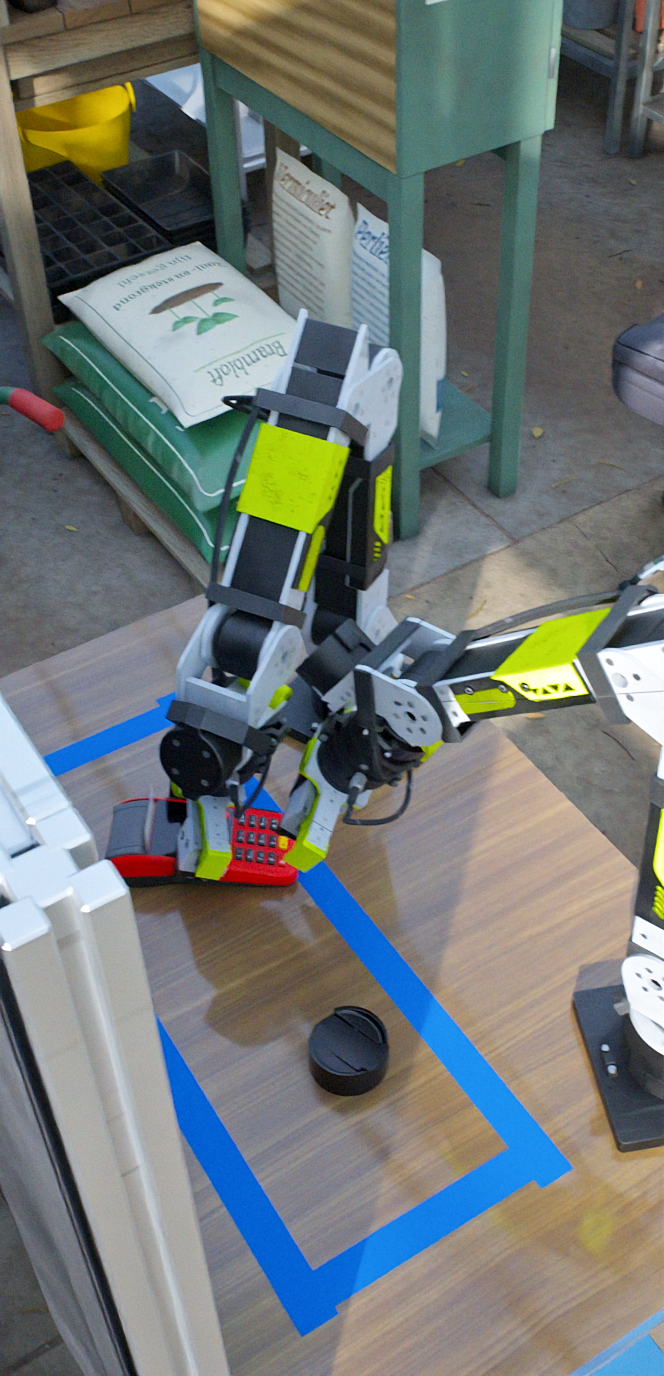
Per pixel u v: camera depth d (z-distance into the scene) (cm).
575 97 451.5
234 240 315.3
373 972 128.0
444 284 372.9
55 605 288.3
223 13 274.6
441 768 144.9
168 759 120.0
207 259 289.4
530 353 348.9
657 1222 111.3
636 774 252.9
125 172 355.8
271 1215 112.5
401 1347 105.2
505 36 239.2
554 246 385.3
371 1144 116.5
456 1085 120.0
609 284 370.7
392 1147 116.3
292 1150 116.3
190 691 120.9
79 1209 58.0
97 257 326.3
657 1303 107.0
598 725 261.4
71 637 281.6
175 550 285.7
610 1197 112.9
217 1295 108.2
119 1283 58.0
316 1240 111.0
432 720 108.4
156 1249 60.0
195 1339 65.1
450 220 396.7
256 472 119.4
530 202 264.0
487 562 294.3
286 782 144.1
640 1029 113.9
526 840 138.1
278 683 121.2
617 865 135.8
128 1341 62.5
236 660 119.7
